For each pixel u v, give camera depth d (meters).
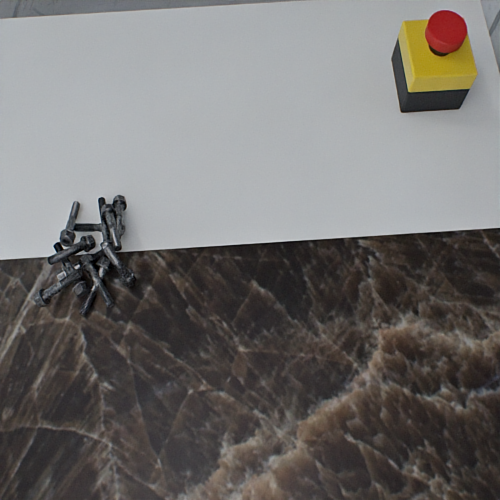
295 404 0.476
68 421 0.474
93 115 0.591
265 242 0.534
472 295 0.510
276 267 0.523
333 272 0.520
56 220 0.546
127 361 0.492
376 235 0.535
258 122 0.584
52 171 0.567
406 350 0.492
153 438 0.468
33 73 0.613
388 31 0.627
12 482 0.457
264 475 0.456
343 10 0.639
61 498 0.452
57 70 0.614
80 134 0.583
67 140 0.580
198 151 0.573
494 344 0.493
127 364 0.491
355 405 0.475
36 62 0.618
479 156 0.565
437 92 0.558
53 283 0.520
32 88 0.605
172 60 0.616
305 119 0.585
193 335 0.500
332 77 0.604
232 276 0.520
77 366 0.491
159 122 0.586
